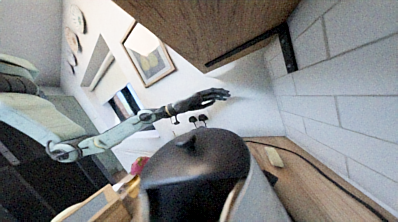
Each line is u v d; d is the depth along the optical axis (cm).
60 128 27.3
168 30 10.5
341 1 8.3
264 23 13.6
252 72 28.4
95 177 44.3
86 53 71.8
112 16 45.8
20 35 72.7
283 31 15.1
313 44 11.9
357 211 11.1
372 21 7.2
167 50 38.9
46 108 28.8
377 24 7.0
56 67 113.3
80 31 60.7
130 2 7.2
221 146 7.1
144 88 55.2
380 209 10.8
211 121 42.0
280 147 25.4
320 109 14.4
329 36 10.1
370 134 9.8
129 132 26.1
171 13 8.8
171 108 24.6
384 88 7.8
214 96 31.3
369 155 10.6
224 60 23.4
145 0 7.3
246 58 27.8
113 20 46.5
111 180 49.6
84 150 26.5
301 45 13.6
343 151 13.4
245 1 9.5
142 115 24.0
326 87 12.4
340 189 13.4
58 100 121.7
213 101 32.8
